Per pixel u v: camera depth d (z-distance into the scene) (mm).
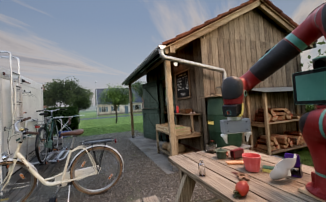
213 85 3361
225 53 3502
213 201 1344
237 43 3620
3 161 1956
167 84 3061
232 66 3543
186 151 3726
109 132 8367
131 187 2520
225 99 775
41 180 2128
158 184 2555
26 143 3431
